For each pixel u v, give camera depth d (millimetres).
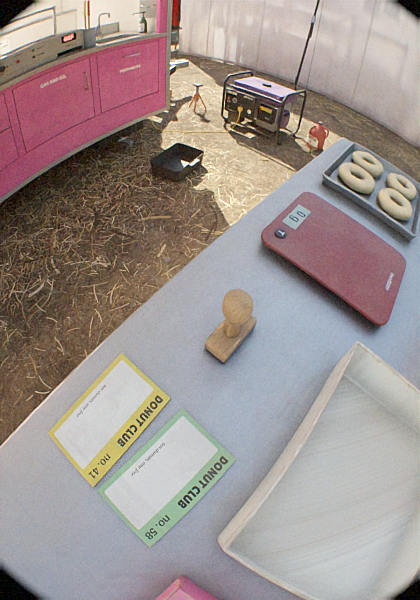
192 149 2047
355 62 2907
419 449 272
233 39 3786
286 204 496
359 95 3226
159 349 333
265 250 429
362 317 378
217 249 422
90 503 230
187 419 290
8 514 200
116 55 1386
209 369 325
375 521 228
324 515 237
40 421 269
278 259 422
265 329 358
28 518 204
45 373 1143
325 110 3189
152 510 234
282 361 336
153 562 204
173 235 1644
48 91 1201
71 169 1996
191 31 4071
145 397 298
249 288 389
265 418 298
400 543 205
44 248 1535
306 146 2438
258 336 352
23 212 1707
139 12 1476
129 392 299
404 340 362
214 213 1772
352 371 315
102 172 1971
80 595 166
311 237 428
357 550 210
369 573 191
